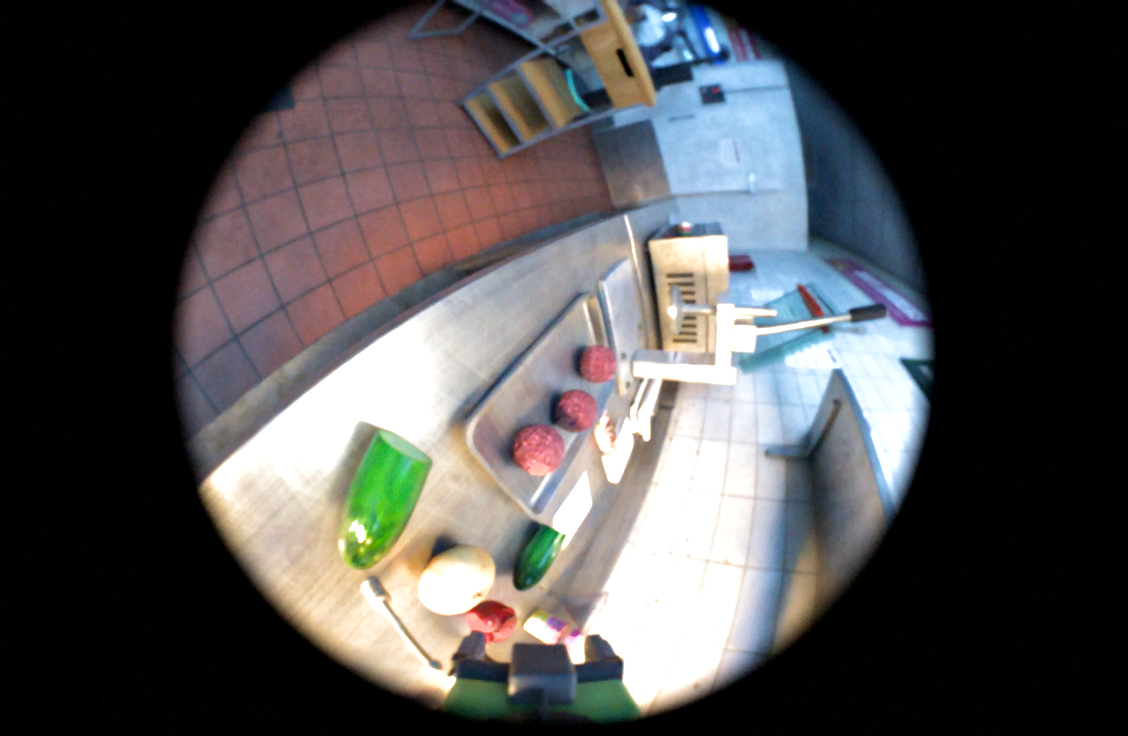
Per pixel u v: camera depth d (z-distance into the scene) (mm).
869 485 222
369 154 750
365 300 873
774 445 616
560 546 324
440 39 787
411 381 203
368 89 627
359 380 164
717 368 503
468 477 254
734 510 514
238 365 465
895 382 499
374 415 174
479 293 261
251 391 390
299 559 100
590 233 458
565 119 1130
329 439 141
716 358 492
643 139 2228
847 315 299
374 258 882
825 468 409
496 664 81
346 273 790
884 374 555
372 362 173
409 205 971
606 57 681
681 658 257
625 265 571
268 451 101
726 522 497
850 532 226
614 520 605
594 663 84
